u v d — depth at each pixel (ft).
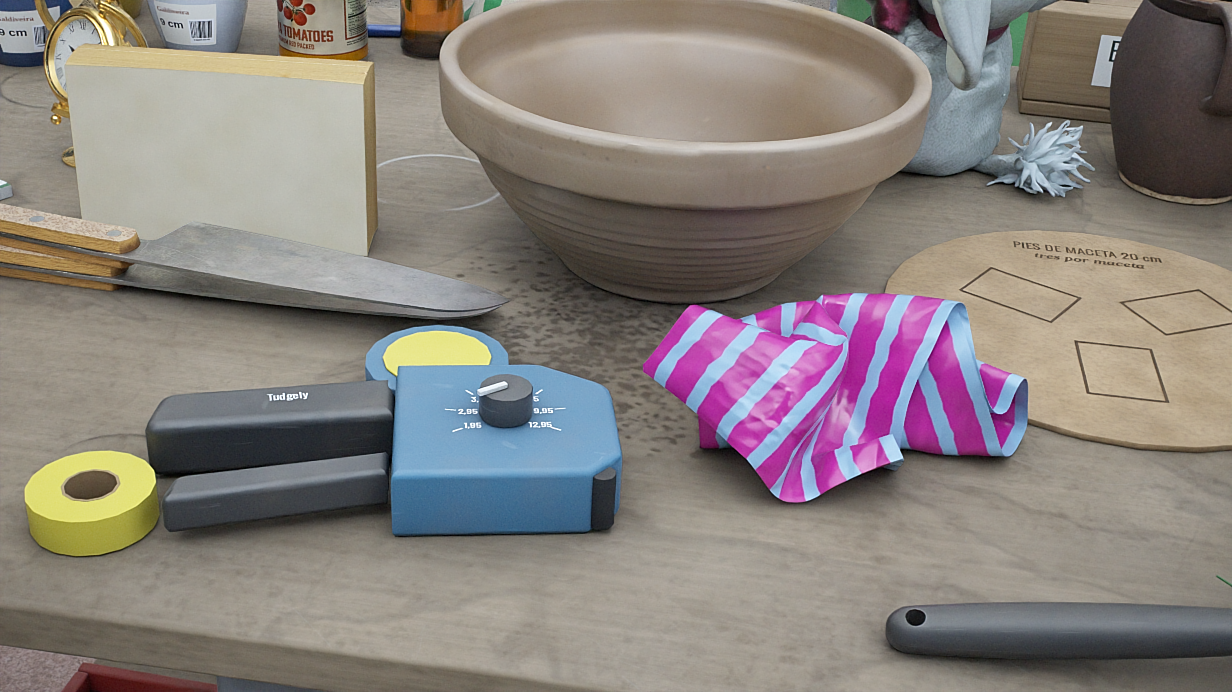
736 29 3.320
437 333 2.585
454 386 2.421
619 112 3.320
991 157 3.553
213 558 2.204
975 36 3.171
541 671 2.028
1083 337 2.887
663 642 2.090
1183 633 2.016
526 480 2.232
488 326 2.842
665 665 2.050
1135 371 2.783
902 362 2.471
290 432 2.353
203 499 2.193
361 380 2.653
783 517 2.358
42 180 3.317
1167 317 2.975
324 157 2.980
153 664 2.110
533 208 2.794
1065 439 2.593
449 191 3.368
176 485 2.201
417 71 4.031
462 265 3.056
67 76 2.935
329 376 2.659
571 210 2.713
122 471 2.272
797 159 2.572
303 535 2.261
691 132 3.333
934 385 2.463
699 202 2.579
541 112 3.218
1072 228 3.353
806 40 3.250
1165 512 2.418
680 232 2.679
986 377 2.505
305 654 2.059
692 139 3.331
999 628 2.042
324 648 2.052
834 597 2.193
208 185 3.021
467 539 2.271
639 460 2.476
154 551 2.211
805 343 2.375
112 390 2.586
